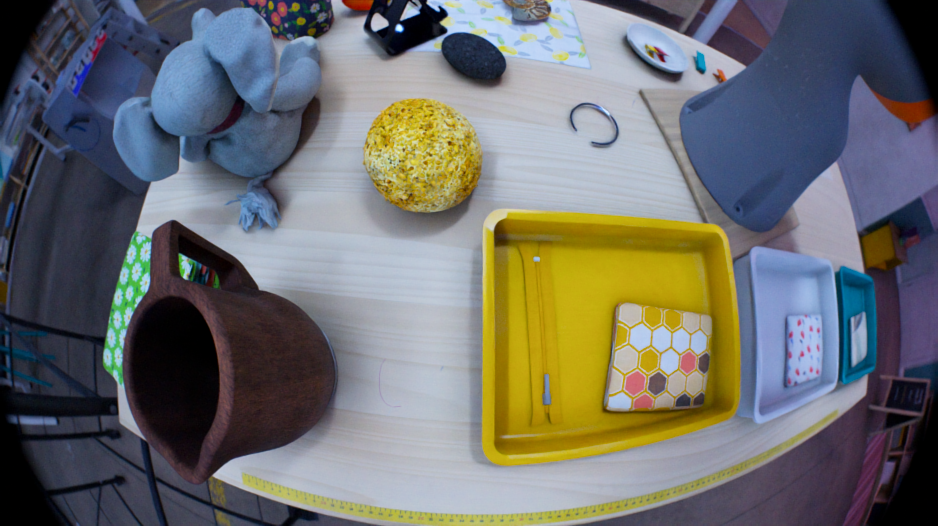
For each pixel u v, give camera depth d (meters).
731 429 0.294
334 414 0.281
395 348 0.304
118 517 0.587
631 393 0.287
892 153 0.864
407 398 0.292
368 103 0.376
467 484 0.271
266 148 0.297
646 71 0.437
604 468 0.281
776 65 0.213
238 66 0.184
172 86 0.168
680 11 1.540
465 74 0.398
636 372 0.293
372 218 0.336
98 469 0.661
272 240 0.322
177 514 0.736
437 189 0.282
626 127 0.396
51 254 0.945
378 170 0.276
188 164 0.340
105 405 0.227
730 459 0.282
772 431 0.292
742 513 0.895
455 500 0.266
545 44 0.428
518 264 0.330
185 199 0.327
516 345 0.308
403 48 0.401
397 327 0.309
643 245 0.346
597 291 0.328
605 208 0.359
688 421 0.265
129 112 0.163
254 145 0.284
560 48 0.428
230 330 0.139
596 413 0.294
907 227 0.990
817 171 0.237
